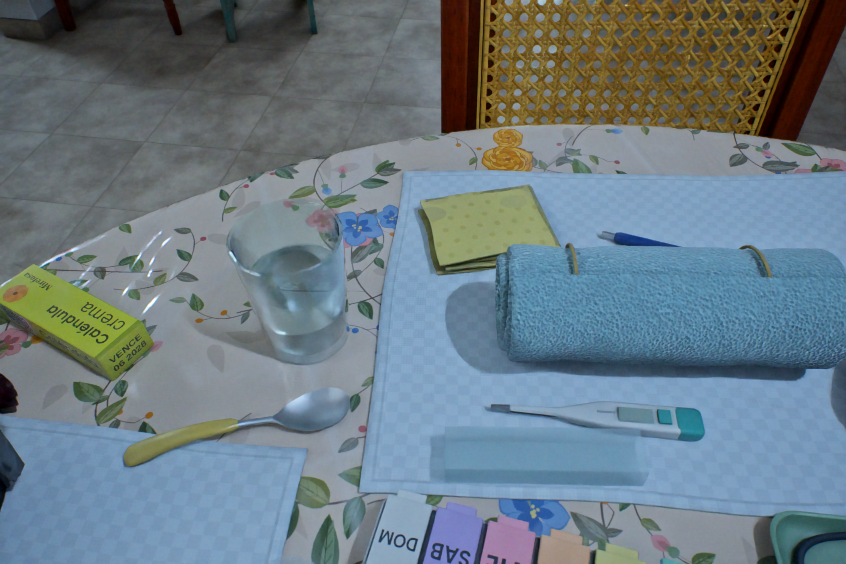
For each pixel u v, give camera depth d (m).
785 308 0.366
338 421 0.388
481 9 0.678
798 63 0.696
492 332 0.442
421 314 0.454
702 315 0.367
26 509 0.364
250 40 2.379
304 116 2.023
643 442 0.382
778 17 0.667
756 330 0.369
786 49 0.691
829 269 0.377
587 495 0.360
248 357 0.434
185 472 0.375
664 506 0.356
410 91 2.112
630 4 0.666
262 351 0.438
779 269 0.379
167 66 2.257
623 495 0.360
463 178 0.559
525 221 0.499
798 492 0.359
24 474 0.378
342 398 0.402
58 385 0.423
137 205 1.739
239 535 0.349
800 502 0.355
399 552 0.318
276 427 0.397
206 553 0.344
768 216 0.516
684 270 0.379
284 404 0.408
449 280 0.477
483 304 0.460
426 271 0.483
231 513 0.358
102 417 0.405
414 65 2.228
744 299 0.366
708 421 0.392
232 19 2.366
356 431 0.394
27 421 0.402
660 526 0.350
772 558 0.338
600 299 0.370
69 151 1.917
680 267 0.380
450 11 0.673
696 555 0.339
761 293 0.366
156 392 0.417
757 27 0.675
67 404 0.412
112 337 0.417
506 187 0.549
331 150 1.895
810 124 1.925
